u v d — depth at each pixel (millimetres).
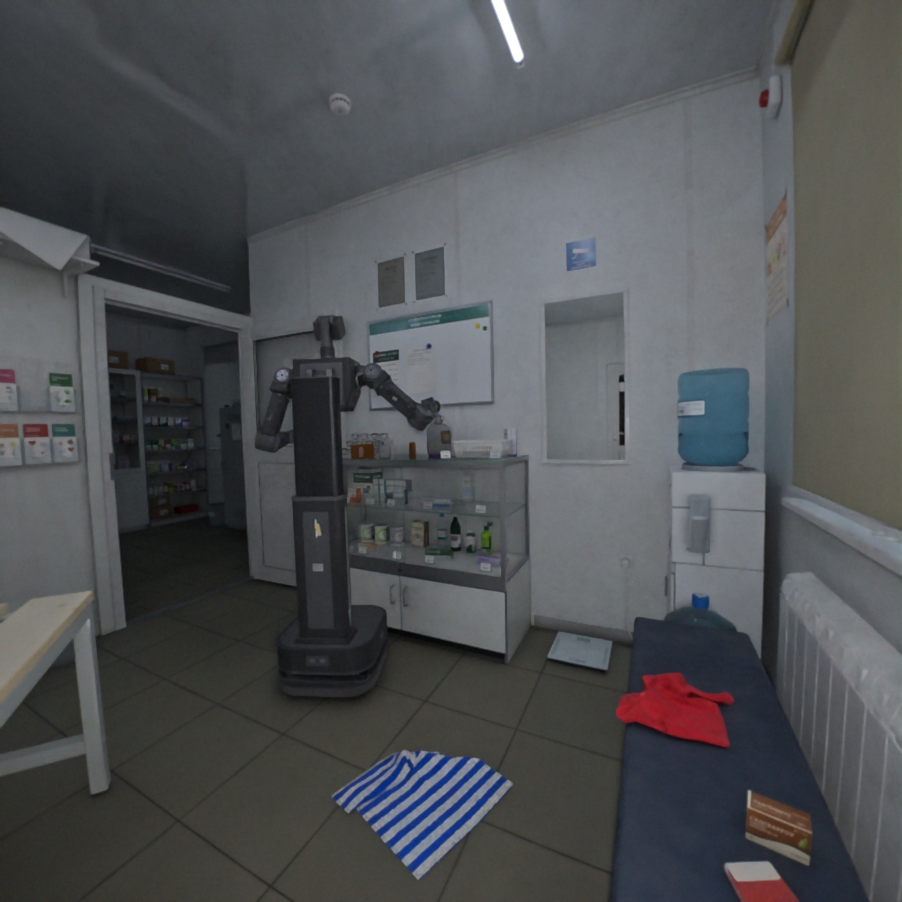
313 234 2919
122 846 1078
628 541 2087
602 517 2138
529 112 1997
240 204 2737
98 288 2281
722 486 1612
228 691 1782
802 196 1270
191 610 2635
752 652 1214
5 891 947
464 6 1464
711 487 1629
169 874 1007
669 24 1536
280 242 3070
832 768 824
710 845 648
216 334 5539
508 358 2320
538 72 1762
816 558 1233
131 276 3875
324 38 1573
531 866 1021
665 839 663
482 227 2345
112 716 1614
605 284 2068
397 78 1778
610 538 2126
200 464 5799
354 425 2843
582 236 2104
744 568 1592
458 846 1080
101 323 2298
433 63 1706
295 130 2074
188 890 969
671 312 1942
